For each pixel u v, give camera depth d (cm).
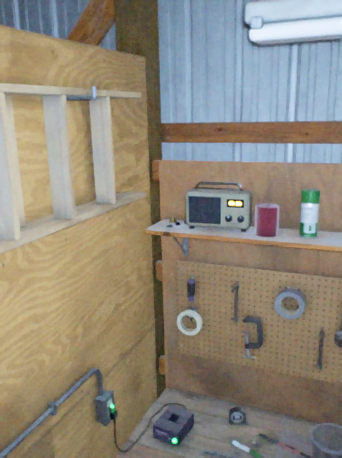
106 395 173.1
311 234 165.1
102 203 151.5
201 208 178.2
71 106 143.9
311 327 185.0
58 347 148.5
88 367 166.7
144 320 207.9
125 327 191.1
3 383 126.2
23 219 122.1
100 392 173.4
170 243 203.4
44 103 122.9
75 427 162.2
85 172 154.2
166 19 197.9
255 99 192.1
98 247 166.0
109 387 182.8
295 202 176.9
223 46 191.7
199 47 195.4
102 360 175.7
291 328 188.6
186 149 210.6
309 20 94.4
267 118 191.7
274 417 200.8
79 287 156.8
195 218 180.1
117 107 169.9
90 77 152.1
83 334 161.7
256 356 198.3
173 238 202.2
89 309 163.9
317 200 162.2
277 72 185.9
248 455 179.1
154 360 222.7
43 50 129.6
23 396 134.5
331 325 181.5
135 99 182.2
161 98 208.0
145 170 195.8
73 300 154.1
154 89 197.0
